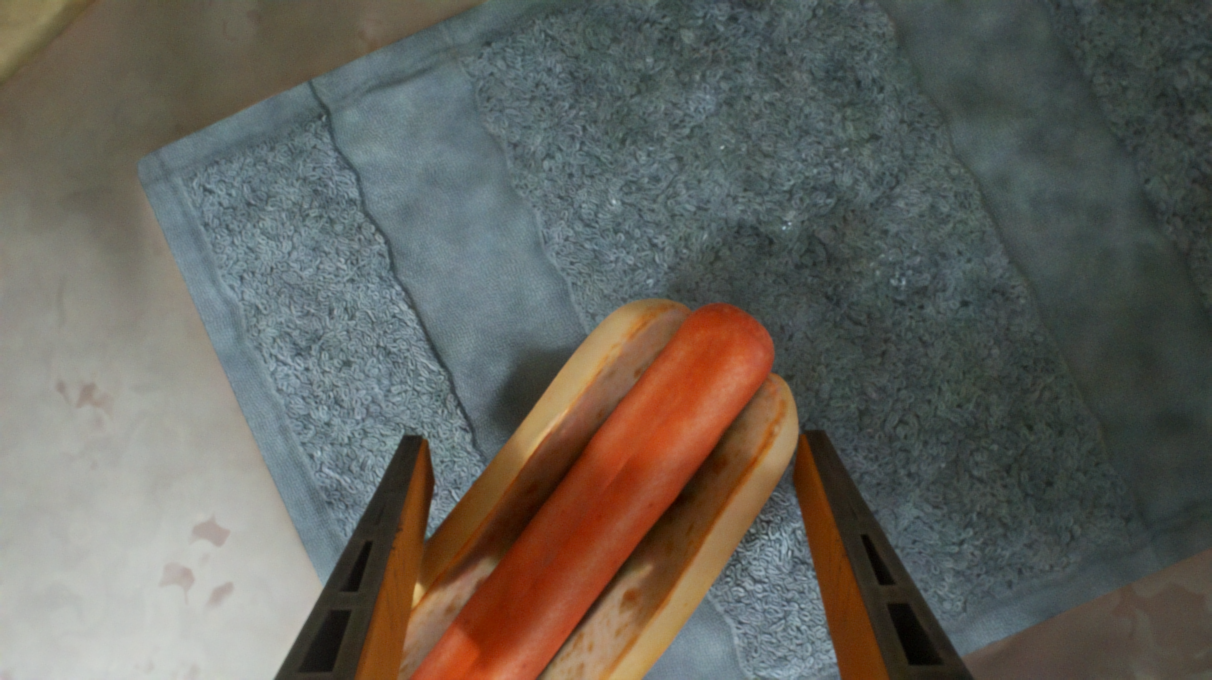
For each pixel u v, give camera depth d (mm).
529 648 152
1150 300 186
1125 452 184
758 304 190
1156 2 190
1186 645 185
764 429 155
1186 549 182
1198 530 182
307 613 193
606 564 154
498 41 196
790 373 188
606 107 194
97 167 203
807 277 190
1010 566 183
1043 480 184
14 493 198
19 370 200
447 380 191
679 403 151
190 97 203
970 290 188
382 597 133
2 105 205
